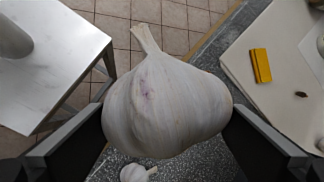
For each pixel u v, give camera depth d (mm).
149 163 274
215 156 326
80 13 1096
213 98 51
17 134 860
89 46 438
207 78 56
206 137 59
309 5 582
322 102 503
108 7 1181
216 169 322
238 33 418
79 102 1000
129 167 235
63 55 409
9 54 340
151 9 1321
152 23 1303
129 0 1257
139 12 1273
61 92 393
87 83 1037
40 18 404
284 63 462
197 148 314
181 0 1461
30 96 368
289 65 469
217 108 53
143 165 269
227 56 379
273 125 399
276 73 439
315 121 471
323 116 492
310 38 543
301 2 563
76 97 999
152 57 57
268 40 451
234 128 63
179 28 1399
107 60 601
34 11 401
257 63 397
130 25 1225
